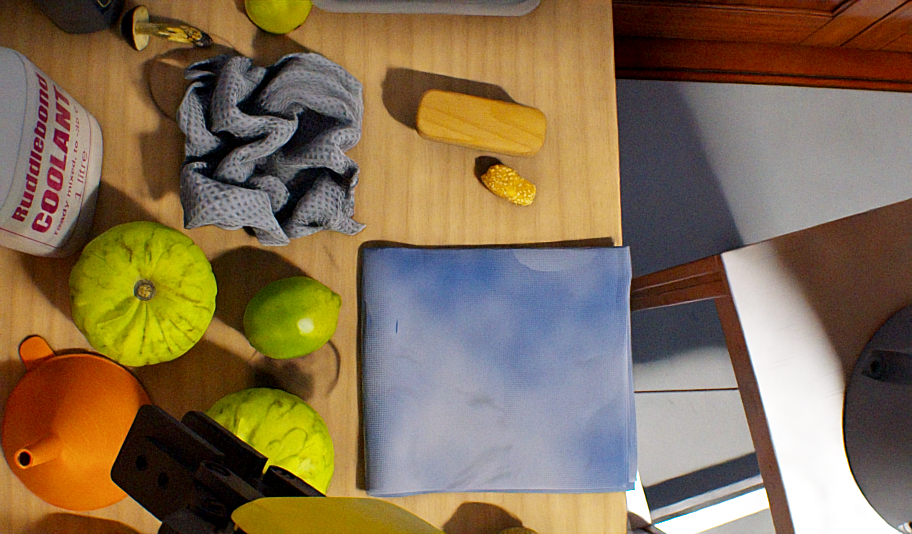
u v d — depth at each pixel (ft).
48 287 2.183
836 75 5.638
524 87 2.349
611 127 2.360
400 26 2.336
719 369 5.354
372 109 2.306
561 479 2.227
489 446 2.224
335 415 2.217
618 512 2.255
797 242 2.706
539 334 2.267
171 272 1.986
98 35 2.260
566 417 2.251
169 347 1.993
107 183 2.224
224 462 1.083
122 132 2.240
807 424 2.650
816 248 2.710
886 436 2.495
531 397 2.248
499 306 2.262
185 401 2.186
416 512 2.210
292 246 2.250
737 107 5.542
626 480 2.249
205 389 2.194
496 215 2.306
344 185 2.206
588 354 2.269
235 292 2.225
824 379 2.669
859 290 2.710
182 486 0.979
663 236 5.408
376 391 2.192
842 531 2.625
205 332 2.208
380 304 2.215
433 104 2.204
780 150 5.539
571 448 2.242
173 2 2.287
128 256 1.962
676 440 5.285
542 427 2.243
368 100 2.307
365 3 2.247
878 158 5.601
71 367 2.112
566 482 2.228
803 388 2.660
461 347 2.246
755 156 5.519
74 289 1.957
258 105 2.205
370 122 2.302
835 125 5.595
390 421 2.178
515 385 2.248
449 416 2.225
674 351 5.340
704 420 5.313
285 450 1.939
